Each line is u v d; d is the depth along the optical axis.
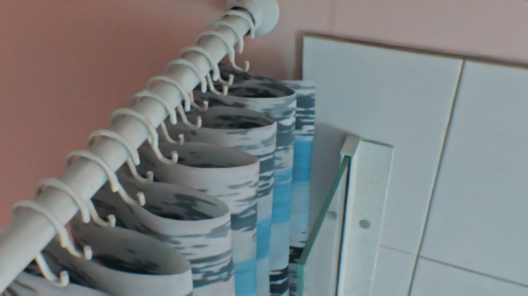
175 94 0.380
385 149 0.525
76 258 0.334
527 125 0.454
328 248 0.651
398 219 0.576
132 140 0.339
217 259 0.371
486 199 0.514
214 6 0.527
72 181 0.300
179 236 0.354
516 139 0.466
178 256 0.333
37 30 0.654
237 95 0.505
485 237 0.541
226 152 0.416
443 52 0.458
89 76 0.664
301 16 0.494
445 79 0.461
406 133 0.509
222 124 0.468
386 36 0.471
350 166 0.521
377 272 0.639
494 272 0.563
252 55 0.542
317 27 0.494
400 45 0.470
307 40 0.495
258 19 0.488
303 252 0.644
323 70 0.507
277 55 0.530
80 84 0.680
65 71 0.677
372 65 0.482
